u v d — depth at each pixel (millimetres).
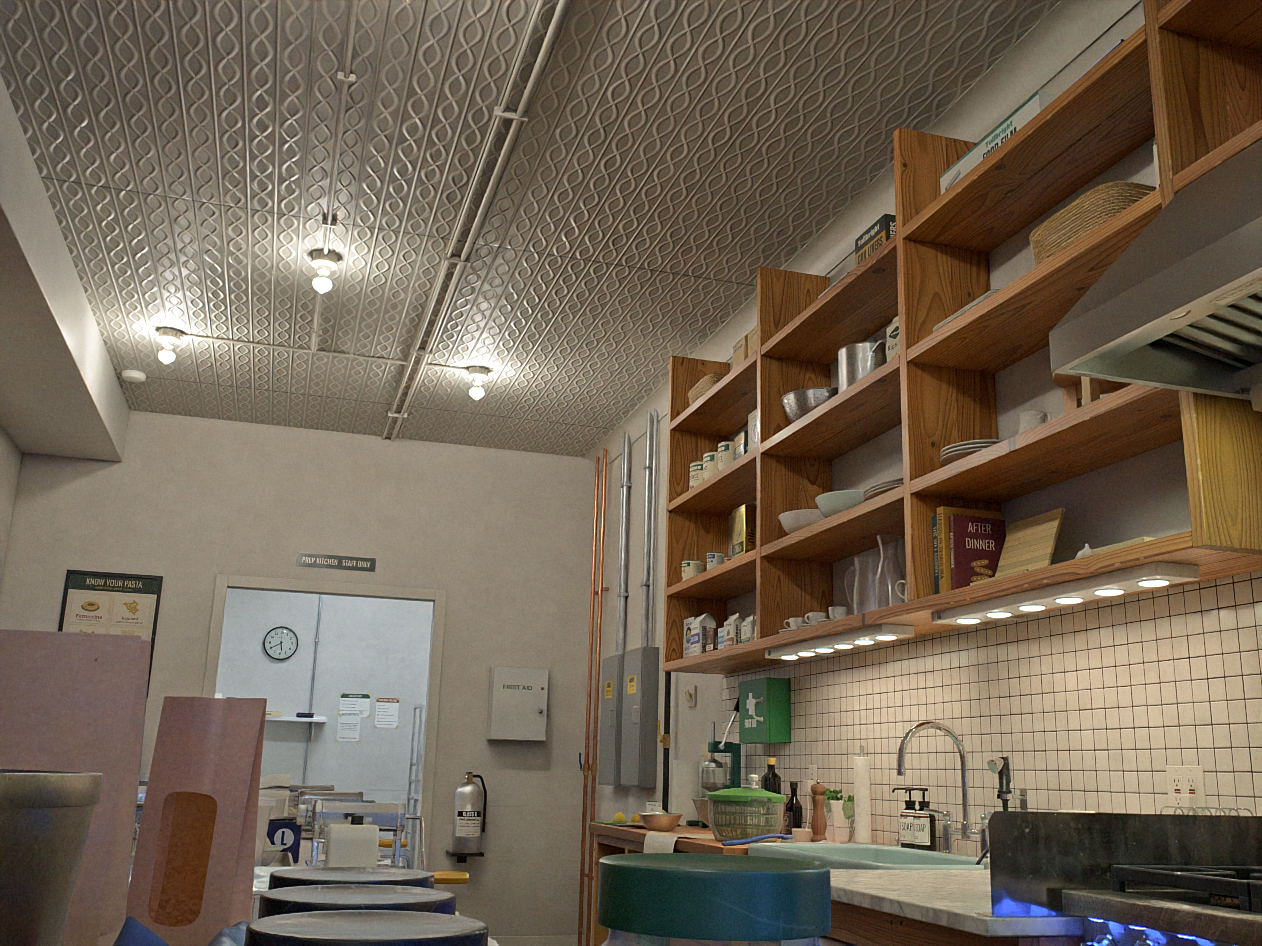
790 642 4200
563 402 7069
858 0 3351
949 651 3751
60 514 7219
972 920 1934
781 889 357
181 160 4352
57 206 4744
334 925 395
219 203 4679
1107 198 2814
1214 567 2563
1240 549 2365
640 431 7351
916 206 3717
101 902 1082
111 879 1148
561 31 3530
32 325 5098
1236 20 2587
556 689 7858
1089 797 3048
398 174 4409
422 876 574
